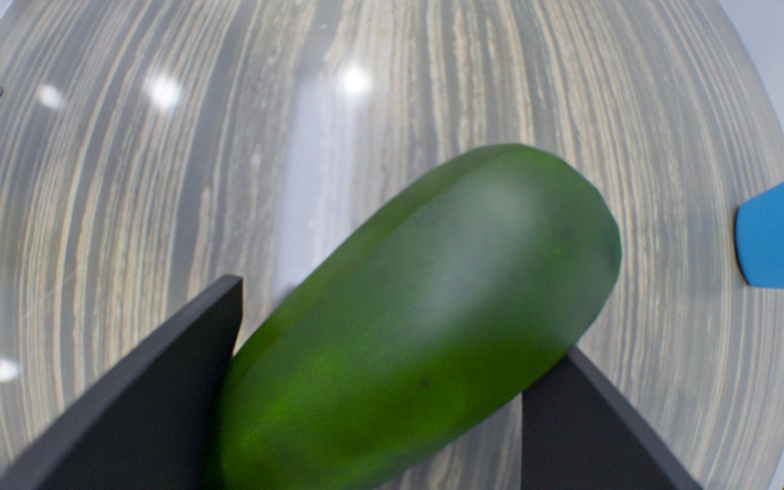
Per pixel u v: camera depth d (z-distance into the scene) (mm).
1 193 90
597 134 105
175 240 92
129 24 107
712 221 104
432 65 106
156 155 96
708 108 116
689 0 142
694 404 89
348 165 98
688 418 88
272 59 104
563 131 104
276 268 92
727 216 105
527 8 115
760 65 132
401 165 99
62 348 82
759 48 125
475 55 108
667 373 92
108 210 92
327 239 94
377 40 107
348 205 96
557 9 117
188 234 93
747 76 133
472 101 104
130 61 103
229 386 51
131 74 102
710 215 104
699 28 133
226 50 104
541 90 107
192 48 104
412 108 102
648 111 110
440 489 83
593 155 104
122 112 99
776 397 90
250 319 90
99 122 98
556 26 114
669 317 95
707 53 128
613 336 93
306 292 53
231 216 94
